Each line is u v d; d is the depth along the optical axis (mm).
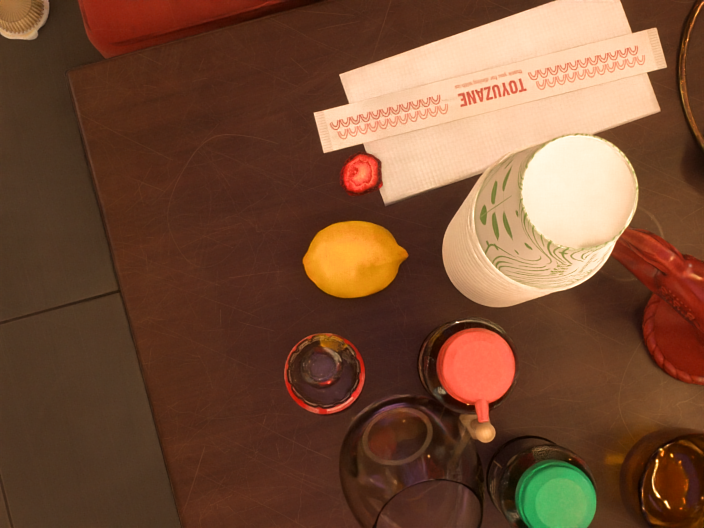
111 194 900
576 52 904
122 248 897
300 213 899
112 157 902
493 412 888
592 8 908
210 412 889
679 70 901
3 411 1626
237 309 894
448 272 891
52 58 1658
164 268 896
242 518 884
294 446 887
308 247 897
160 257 897
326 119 902
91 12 1209
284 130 903
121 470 1620
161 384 890
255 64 906
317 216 898
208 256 897
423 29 908
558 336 892
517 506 759
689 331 857
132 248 897
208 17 1214
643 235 767
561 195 568
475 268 730
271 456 887
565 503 737
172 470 886
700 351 863
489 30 907
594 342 892
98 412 1626
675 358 875
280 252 897
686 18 908
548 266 607
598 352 891
